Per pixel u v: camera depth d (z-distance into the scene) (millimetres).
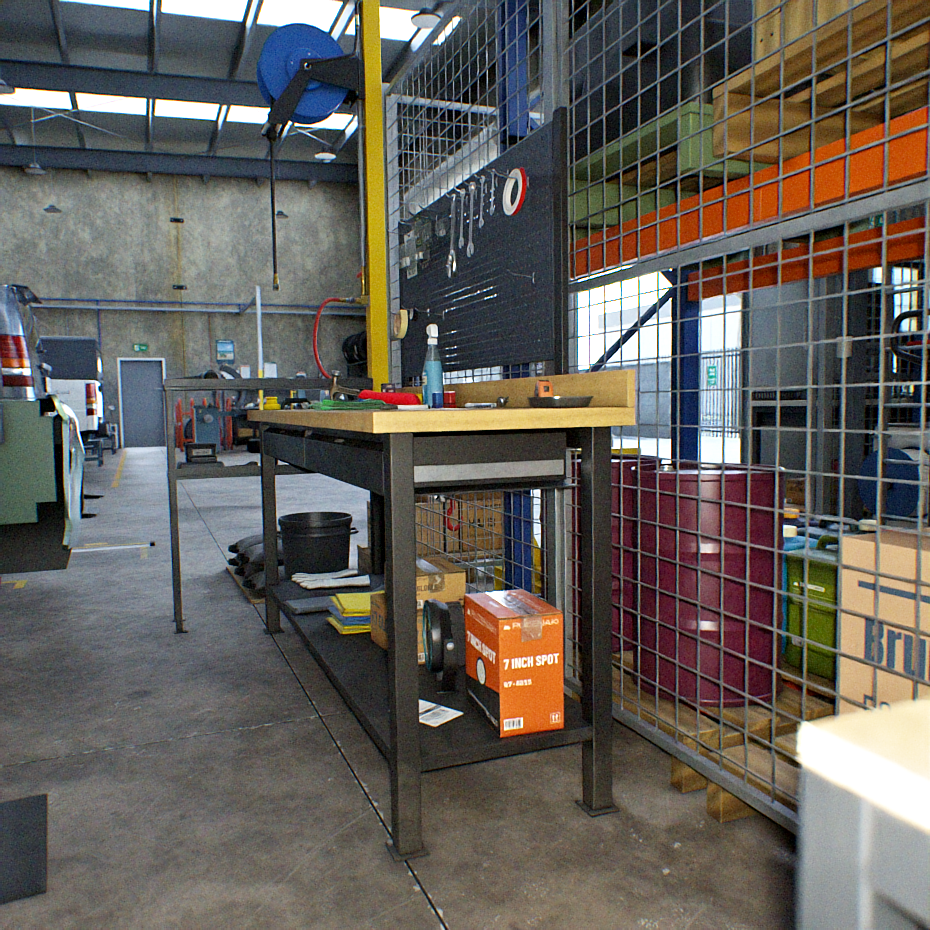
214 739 2264
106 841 1738
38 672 2867
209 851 1692
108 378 18885
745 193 1871
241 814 1844
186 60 12905
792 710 2063
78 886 1576
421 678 2139
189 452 3363
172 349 19356
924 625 1350
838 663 1397
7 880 1592
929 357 5394
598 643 1796
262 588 3851
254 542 4329
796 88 1947
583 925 1434
